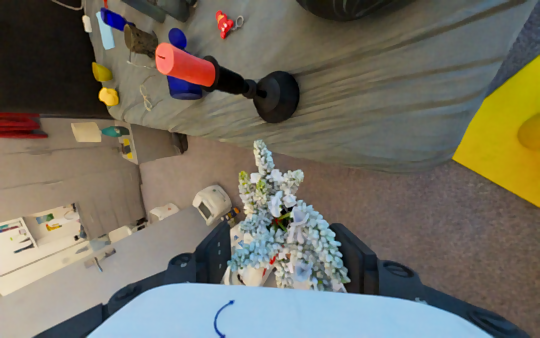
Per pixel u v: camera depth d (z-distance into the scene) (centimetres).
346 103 33.4
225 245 10.5
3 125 154.2
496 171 61.9
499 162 61.0
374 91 30.5
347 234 8.7
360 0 21.0
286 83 36.7
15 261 222.4
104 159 234.7
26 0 83.1
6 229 205.1
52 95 97.5
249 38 41.5
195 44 52.6
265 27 38.5
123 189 265.3
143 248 118.5
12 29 82.4
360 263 7.0
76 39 100.0
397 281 5.5
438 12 24.0
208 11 46.9
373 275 6.5
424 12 24.7
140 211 311.1
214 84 21.7
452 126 26.6
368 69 30.1
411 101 27.9
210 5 46.0
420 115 27.8
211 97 54.8
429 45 25.3
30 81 90.2
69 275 91.4
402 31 26.4
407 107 28.5
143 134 147.0
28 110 93.1
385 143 31.4
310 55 34.9
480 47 22.9
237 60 44.8
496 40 22.4
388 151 31.5
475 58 23.5
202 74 19.8
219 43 47.4
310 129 39.1
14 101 87.7
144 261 113.7
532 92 53.6
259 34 39.7
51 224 227.0
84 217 241.6
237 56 44.6
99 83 113.4
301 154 44.4
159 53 17.2
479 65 23.6
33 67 89.7
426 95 26.7
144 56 71.8
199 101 58.7
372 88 30.6
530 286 65.2
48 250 247.0
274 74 38.3
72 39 98.7
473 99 25.2
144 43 60.8
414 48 26.2
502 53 23.2
